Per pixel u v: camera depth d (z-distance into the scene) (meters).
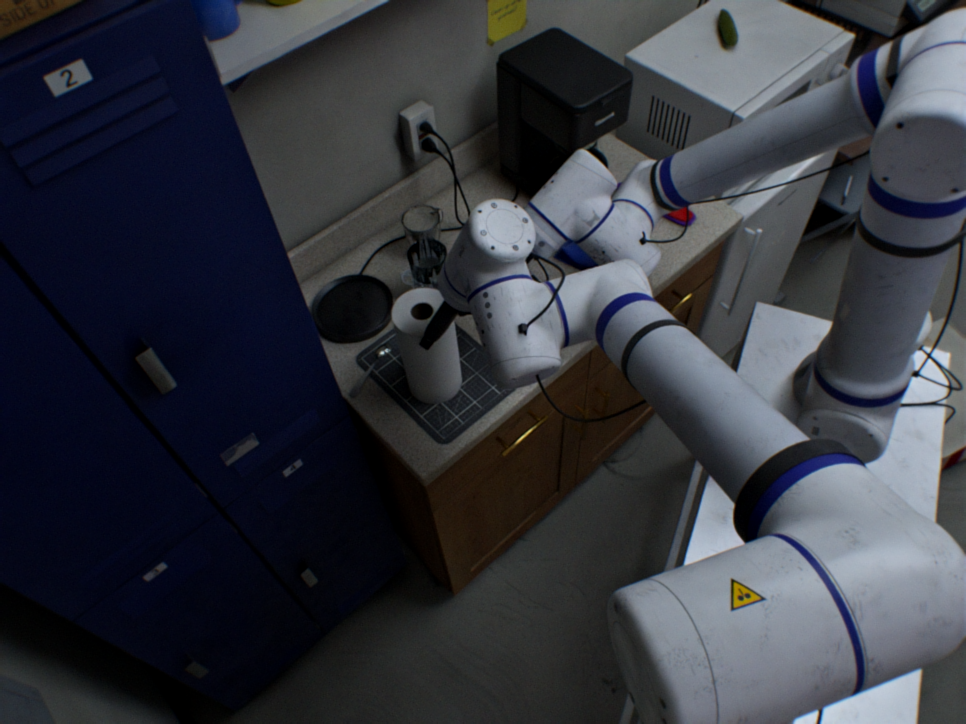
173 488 1.212
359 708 2.020
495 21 1.650
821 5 2.492
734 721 0.523
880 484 0.629
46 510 1.047
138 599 1.331
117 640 1.364
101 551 1.182
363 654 2.101
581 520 2.297
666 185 1.344
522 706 2.001
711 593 0.552
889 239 1.008
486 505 1.827
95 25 0.725
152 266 0.924
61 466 1.017
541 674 2.046
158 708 1.846
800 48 1.785
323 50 1.390
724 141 1.240
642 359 0.888
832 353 1.251
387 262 1.725
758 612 0.536
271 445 1.322
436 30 1.550
